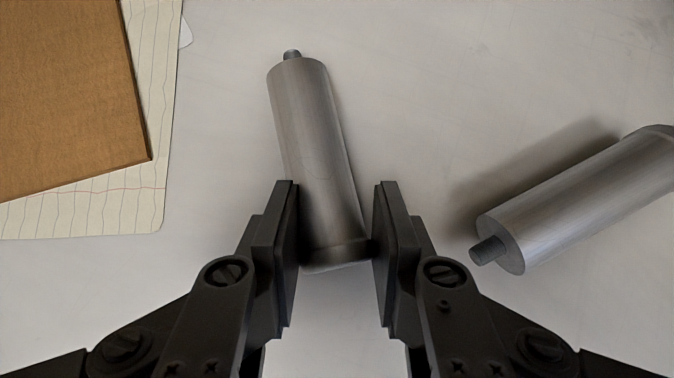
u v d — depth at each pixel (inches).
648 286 5.07
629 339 4.90
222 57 5.81
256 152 5.45
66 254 5.07
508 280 5.06
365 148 5.49
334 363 4.79
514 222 4.28
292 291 3.81
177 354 2.07
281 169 5.39
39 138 5.30
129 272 5.03
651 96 5.74
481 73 5.80
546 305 4.99
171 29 5.86
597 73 5.83
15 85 5.45
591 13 6.08
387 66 5.81
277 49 5.86
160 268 5.04
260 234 3.11
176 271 5.04
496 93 5.72
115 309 4.91
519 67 5.83
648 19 6.07
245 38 5.90
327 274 5.05
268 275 3.05
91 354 2.30
